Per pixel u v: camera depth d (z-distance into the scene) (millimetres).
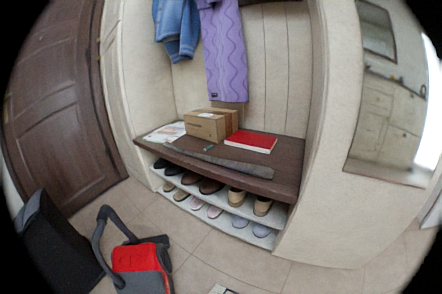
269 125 615
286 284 365
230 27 426
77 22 287
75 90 534
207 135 565
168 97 804
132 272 289
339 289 237
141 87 626
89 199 729
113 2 326
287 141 539
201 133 583
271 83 530
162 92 755
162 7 438
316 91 288
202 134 581
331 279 307
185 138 611
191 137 618
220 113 568
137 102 629
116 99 613
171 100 830
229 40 455
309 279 354
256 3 377
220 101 692
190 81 731
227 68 516
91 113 703
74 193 604
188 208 713
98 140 796
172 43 584
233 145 525
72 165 599
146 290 247
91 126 724
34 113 238
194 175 640
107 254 422
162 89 749
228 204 524
